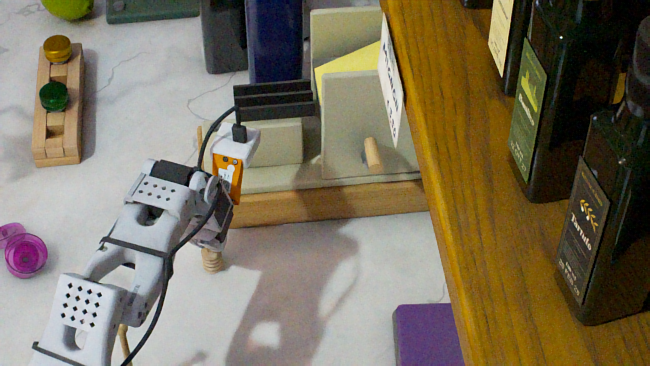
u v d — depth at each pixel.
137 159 1.249
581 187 0.484
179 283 1.137
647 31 0.418
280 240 1.174
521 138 0.559
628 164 0.444
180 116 1.293
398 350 1.074
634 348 0.513
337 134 1.106
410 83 0.630
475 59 0.642
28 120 1.289
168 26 1.397
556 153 0.544
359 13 1.117
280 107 1.115
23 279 1.139
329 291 1.132
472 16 0.667
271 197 1.155
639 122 0.439
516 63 0.603
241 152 1.015
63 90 1.245
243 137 1.014
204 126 1.202
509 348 0.514
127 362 0.872
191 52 1.365
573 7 0.490
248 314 1.113
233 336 1.095
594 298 0.505
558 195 0.569
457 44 0.651
